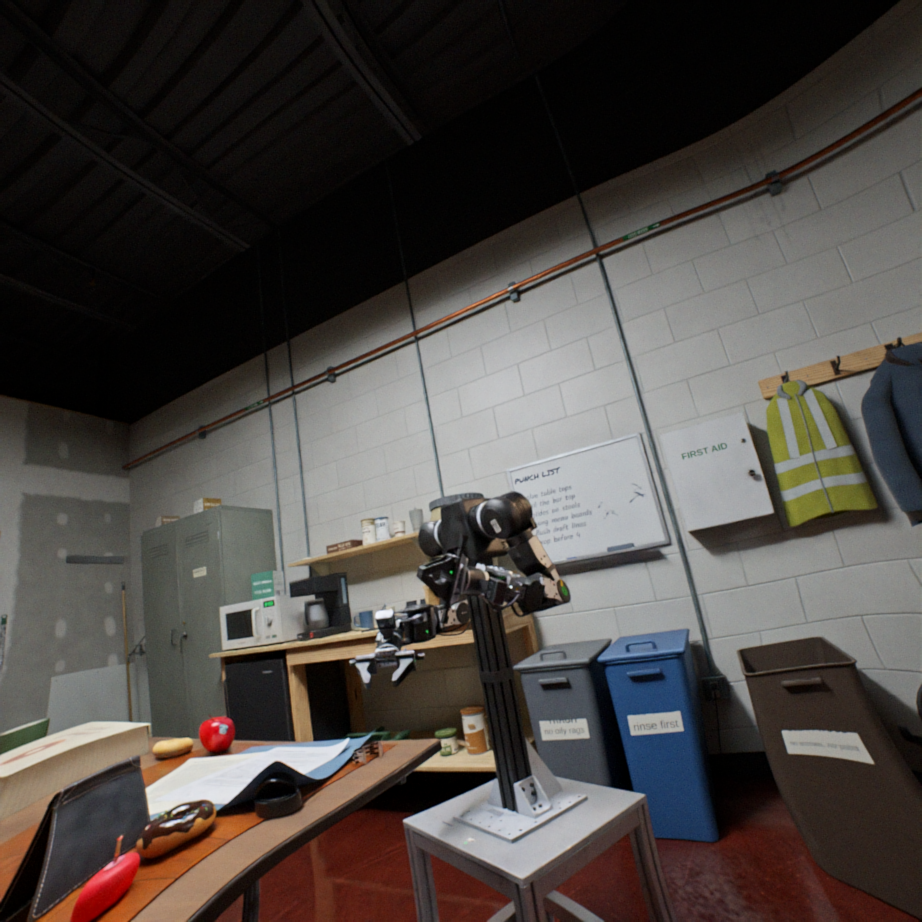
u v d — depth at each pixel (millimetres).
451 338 3042
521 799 1087
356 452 3274
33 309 4388
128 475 4534
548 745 1893
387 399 3214
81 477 4124
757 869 1480
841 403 2029
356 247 3545
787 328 2172
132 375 4785
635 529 2362
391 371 3231
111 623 4032
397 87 2981
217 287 4295
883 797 1435
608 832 985
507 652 1211
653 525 2327
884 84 2173
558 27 2823
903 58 2171
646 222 2560
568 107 2882
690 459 2165
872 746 1442
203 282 4417
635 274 2552
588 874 1540
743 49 2449
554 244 2799
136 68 2721
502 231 2977
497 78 3042
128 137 2862
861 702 1456
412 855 1150
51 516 3823
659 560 2304
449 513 1277
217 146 3204
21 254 3809
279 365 3753
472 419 2888
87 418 4296
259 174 3504
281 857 558
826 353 2081
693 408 2328
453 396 2975
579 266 2707
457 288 3074
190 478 4074
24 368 5180
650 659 1761
